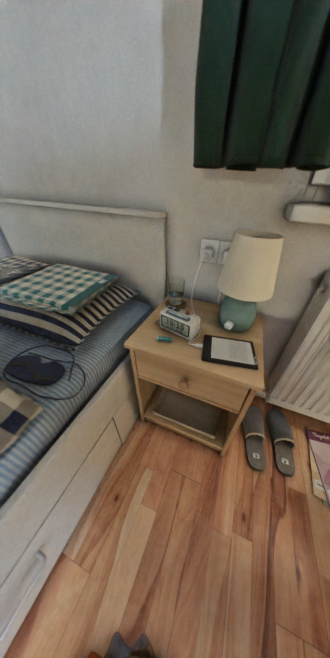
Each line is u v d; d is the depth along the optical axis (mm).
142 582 513
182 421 799
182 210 639
